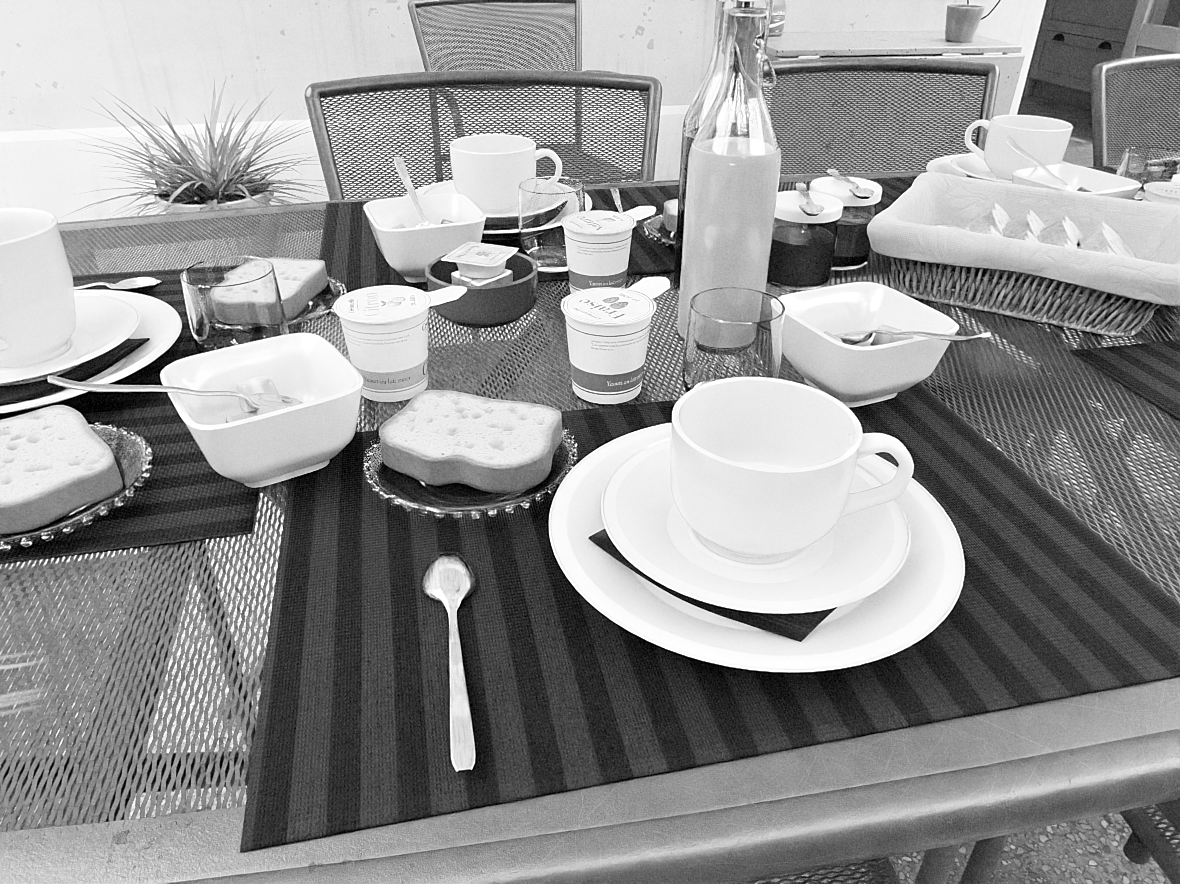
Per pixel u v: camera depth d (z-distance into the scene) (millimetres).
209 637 414
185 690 386
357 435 570
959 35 2581
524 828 329
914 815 340
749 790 344
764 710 377
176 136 2146
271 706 376
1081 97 5489
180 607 431
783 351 631
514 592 440
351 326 579
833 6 2856
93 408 598
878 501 432
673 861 324
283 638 411
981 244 715
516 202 926
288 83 2576
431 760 353
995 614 430
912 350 573
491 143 961
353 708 375
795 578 426
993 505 510
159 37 2436
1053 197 833
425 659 400
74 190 2512
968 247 720
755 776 350
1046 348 702
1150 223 798
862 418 596
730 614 413
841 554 438
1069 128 1016
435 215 852
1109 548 476
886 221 747
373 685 386
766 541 406
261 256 880
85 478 471
